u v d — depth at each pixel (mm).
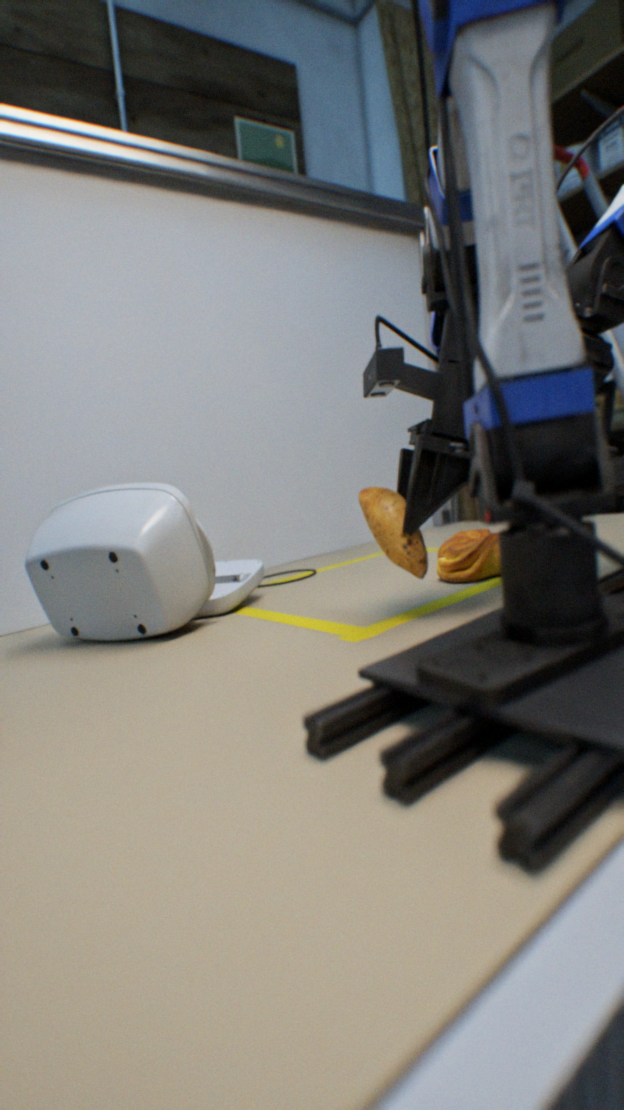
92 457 1026
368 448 1432
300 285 1302
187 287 1135
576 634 332
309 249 1317
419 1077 152
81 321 1012
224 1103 150
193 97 1931
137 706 483
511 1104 141
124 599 701
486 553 762
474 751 304
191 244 1139
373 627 616
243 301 1212
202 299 1155
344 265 1381
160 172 1083
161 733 416
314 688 459
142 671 590
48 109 1671
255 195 1221
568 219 2458
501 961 181
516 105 338
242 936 209
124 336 1059
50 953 214
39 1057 171
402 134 2137
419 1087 149
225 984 188
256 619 753
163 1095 154
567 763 248
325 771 322
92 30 1738
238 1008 178
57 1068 167
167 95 1879
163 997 187
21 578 956
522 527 352
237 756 359
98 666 639
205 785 328
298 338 1300
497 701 295
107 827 298
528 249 343
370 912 210
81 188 1009
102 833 293
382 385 573
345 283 1384
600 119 2400
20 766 395
